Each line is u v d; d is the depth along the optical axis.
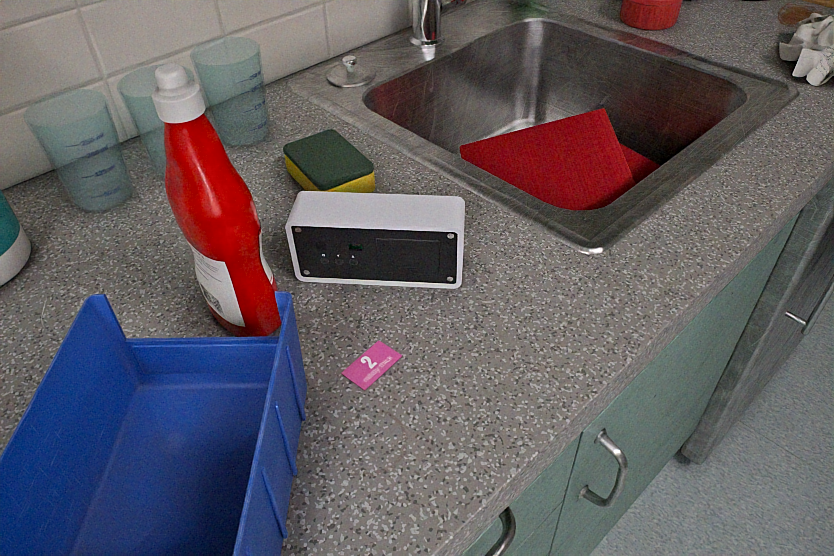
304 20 0.862
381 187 0.688
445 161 0.717
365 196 0.557
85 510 0.417
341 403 0.484
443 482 0.434
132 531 0.410
